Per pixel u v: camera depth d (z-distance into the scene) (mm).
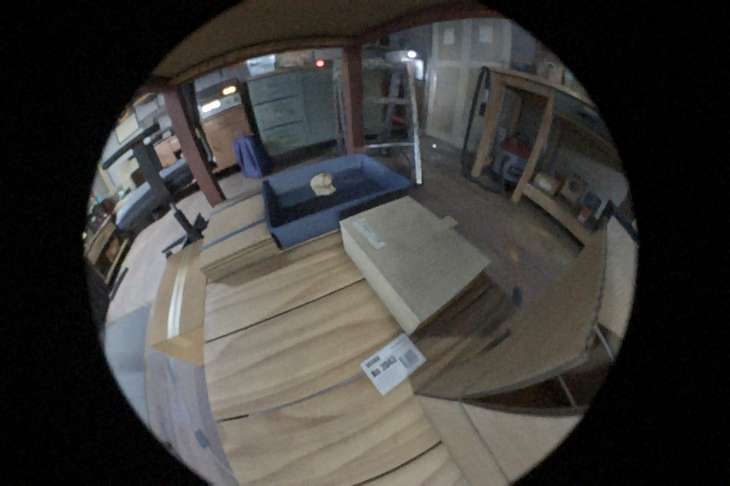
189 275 383
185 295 338
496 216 870
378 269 226
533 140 950
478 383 80
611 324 57
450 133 1803
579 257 90
